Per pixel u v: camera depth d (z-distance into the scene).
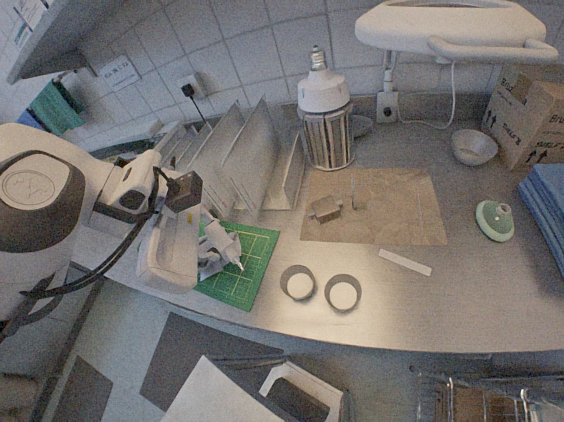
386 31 0.145
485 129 0.466
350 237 0.405
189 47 0.546
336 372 0.911
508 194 0.355
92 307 1.508
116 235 0.223
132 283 0.466
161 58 0.582
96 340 1.294
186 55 0.570
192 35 0.514
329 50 0.499
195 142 0.560
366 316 0.310
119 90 0.699
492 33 0.102
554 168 0.280
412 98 0.529
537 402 0.186
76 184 0.153
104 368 1.138
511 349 0.211
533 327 0.214
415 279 0.322
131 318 1.363
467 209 0.367
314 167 0.554
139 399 0.979
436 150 0.484
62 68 0.527
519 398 0.219
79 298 1.380
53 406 0.979
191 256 0.271
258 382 0.955
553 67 0.290
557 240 0.250
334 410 0.705
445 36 0.117
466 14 0.110
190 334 1.200
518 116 0.332
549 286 0.235
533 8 0.271
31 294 0.120
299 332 0.321
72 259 0.598
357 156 0.540
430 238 0.356
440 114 0.541
